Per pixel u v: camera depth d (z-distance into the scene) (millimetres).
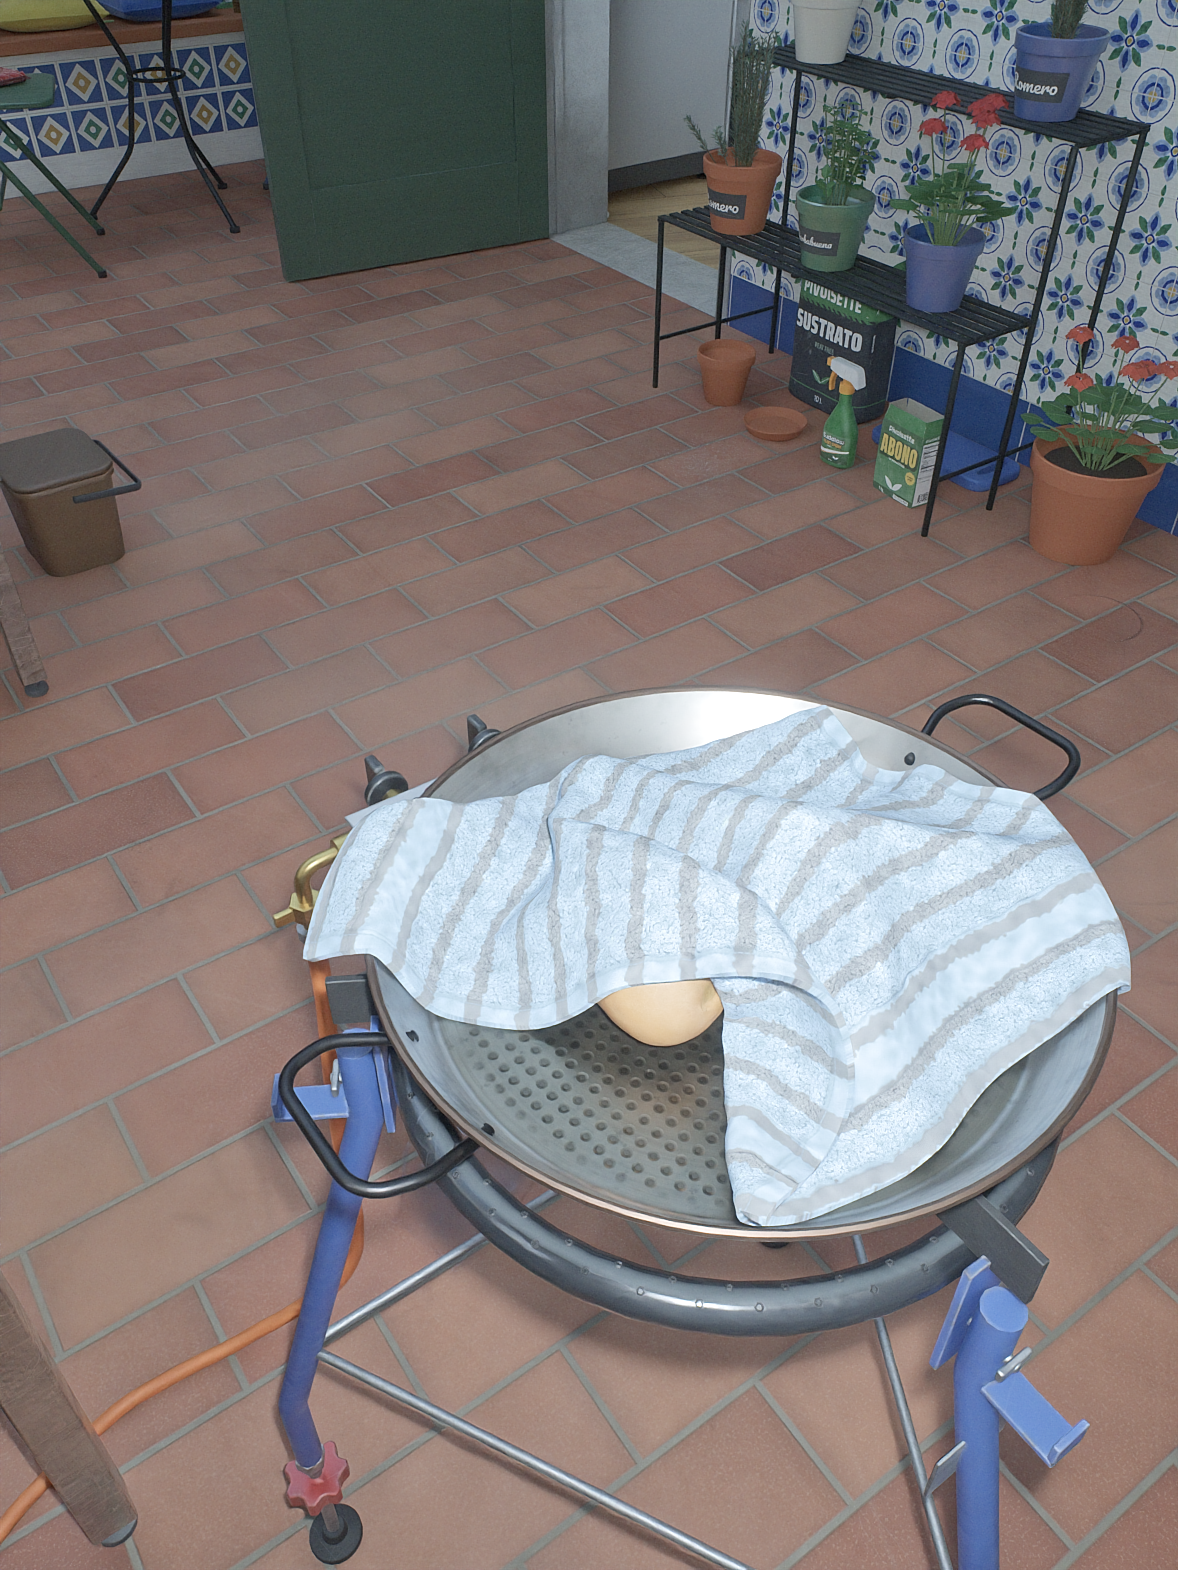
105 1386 1249
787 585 2398
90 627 2285
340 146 3526
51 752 2010
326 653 2223
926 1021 607
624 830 693
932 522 2585
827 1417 1226
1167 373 2167
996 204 2280
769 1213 513
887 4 2638
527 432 2911
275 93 3358
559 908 634
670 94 4192
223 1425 1221
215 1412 1230
